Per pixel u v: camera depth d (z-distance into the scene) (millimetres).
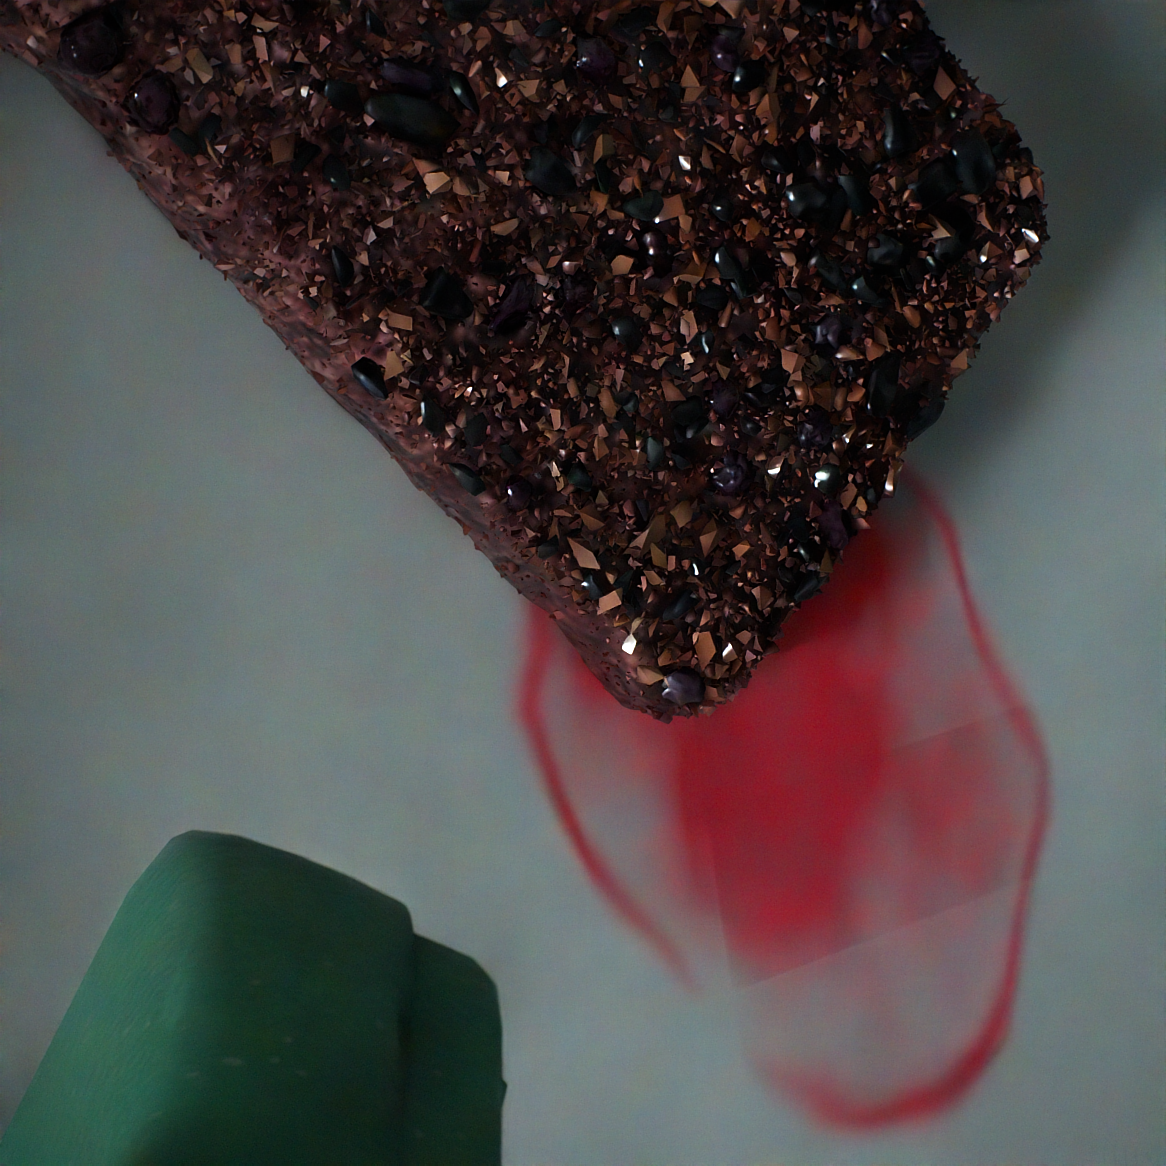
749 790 292
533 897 280
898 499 301
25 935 251
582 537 269
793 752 295
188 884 97
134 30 241
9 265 247
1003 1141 315
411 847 272
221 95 246
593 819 283
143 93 242
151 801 257
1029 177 295
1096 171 313
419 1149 89
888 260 286
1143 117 317
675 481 275
